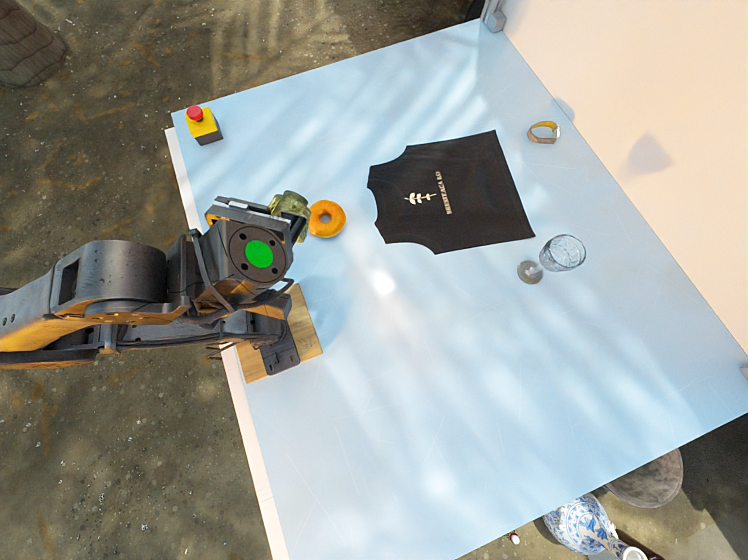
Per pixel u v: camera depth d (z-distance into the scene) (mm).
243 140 824
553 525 1036
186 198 776
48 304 241
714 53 527
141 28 1954
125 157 1661
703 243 645
